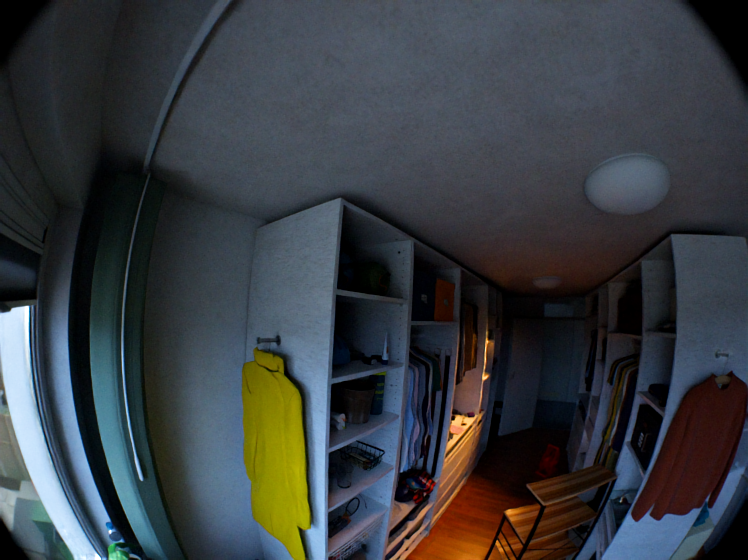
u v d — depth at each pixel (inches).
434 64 13.24
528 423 146.01
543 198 29.76
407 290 46.71
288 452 30.70
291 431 30.26
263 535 39.39
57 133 6.16
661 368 31.44
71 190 13.45
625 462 31.99
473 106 16.78
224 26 9.14
